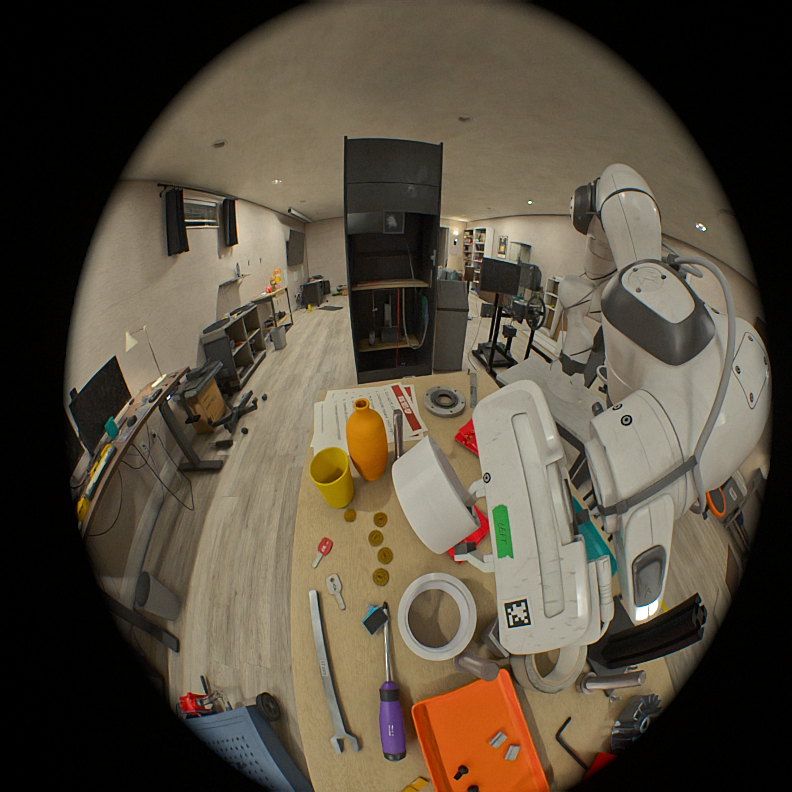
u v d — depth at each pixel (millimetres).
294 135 910
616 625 130
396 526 314
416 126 1146
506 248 4641
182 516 721
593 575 83
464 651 164
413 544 293
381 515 326
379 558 272
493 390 625
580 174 1143
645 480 59
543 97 439
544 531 115
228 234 1511
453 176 2387
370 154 789
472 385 639
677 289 50
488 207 3863
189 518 739
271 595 637
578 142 698
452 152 1627
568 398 631
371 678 144
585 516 149
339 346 2739
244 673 299
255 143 745
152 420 724
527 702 102
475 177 2286
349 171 820
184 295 1054
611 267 327
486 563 142
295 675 123
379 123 1066
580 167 1024
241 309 1929
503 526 137
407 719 105
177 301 965
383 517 323
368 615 203
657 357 69
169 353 940
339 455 340
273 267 3270
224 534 775
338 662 153
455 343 2107
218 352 1551
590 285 455
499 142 1212
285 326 3624
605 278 362
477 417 189
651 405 67
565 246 2870
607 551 224
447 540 158
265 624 523
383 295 1906
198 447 1200
